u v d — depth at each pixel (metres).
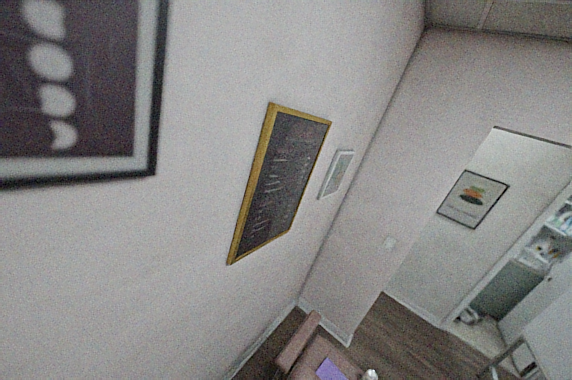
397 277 2.869
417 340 2.397
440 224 2.504
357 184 1.777
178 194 0.470
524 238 2.125
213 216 0.598
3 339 0.337
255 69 0.477
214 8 0.354
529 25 1.071
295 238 1.294
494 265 2.296
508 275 3.059
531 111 1.185
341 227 1.919
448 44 1.327
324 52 0.649
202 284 0.717
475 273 2.398
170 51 0.333
